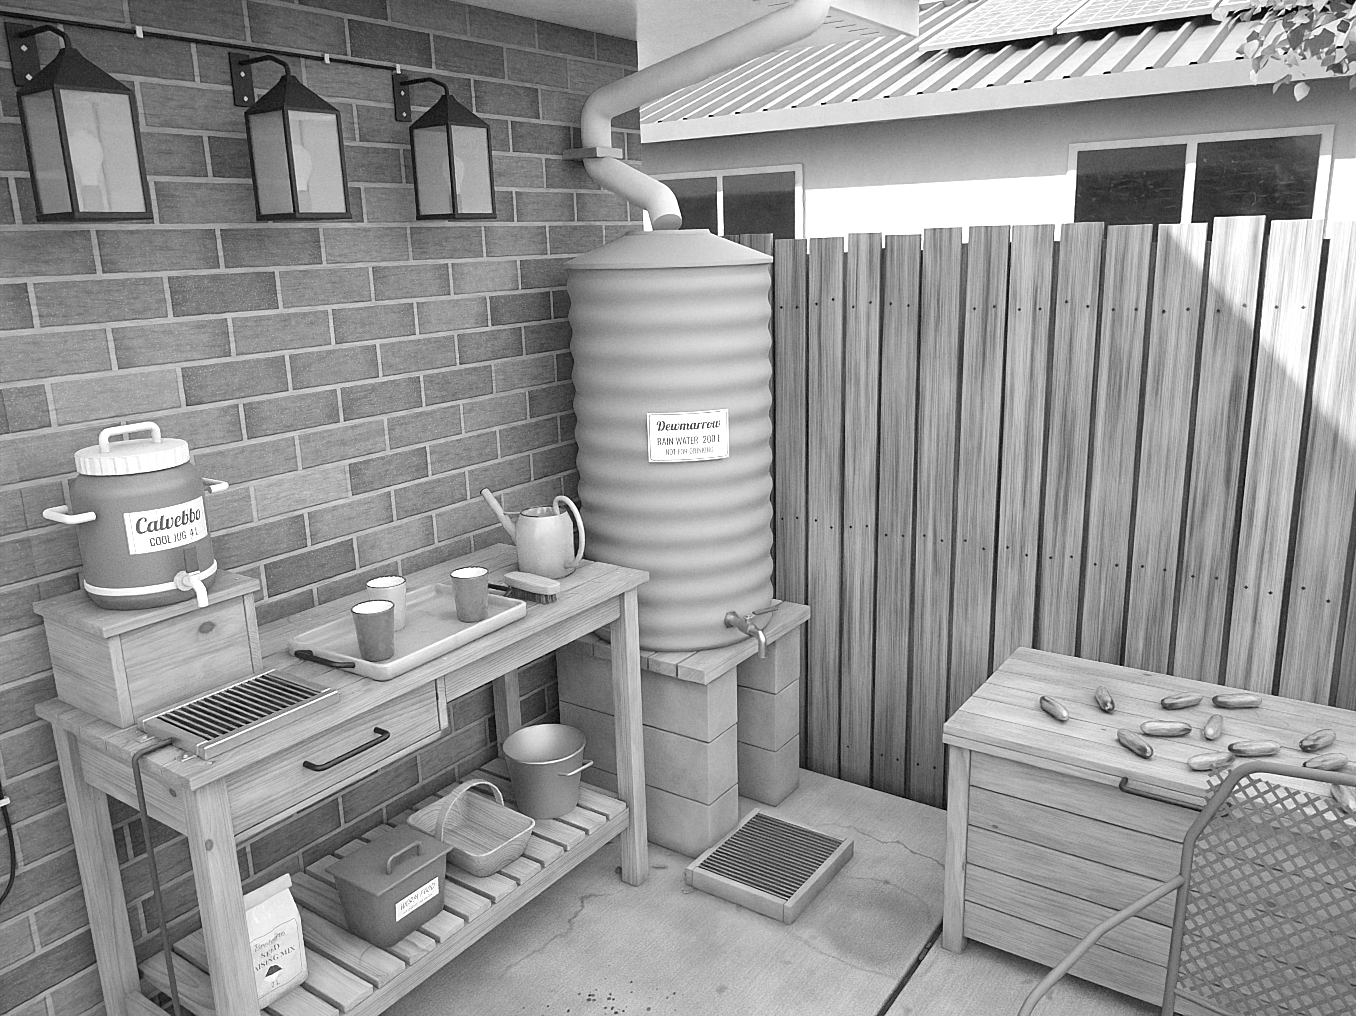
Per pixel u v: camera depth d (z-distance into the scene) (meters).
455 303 2.569
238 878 1.682
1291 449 2.292
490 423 2.716
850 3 2.644
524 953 2.406
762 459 2.677
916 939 2.413
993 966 2.317
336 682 1.900
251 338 2.131
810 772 3.179
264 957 1.898
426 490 2.563
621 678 2.513
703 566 2.614
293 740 1.710
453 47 2.471
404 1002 2.262
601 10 2.602
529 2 2.492
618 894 2.613
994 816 2.239
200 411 2.060
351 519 2.389
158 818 1.735
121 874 2.038
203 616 1.834
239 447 2.138
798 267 2.883
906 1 2.907
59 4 1.768
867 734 3.082
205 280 2.037
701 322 2.470
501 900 2.240
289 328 2.200
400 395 2.463
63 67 1.616
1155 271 2.373
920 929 2.448
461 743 2.766
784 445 3.031
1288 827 1.425
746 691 2.960
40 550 1.846
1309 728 2.172
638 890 2.627
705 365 2.505
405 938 2.096
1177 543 2.471
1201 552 2.444
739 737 3.011
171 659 1.794
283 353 2.196
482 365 2.668
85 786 1.880
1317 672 2.359
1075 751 2.106
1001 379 2.630
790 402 2.989
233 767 1.625
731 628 2.695
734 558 2.648
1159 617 2.531
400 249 2.413
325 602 2.357
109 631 1.689
